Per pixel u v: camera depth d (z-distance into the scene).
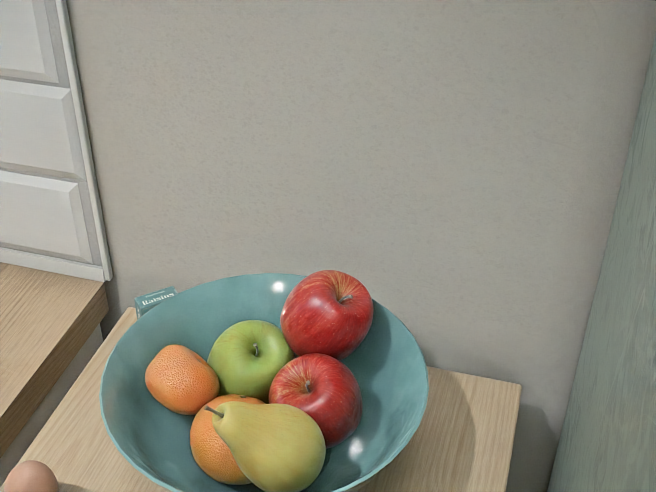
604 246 0.784
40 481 0.709
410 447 0.801
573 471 0.687
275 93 0.787
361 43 0.737
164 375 0.733
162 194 0.890
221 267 0.925
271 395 0.738
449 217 0.812
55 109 0.855
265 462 0.656
